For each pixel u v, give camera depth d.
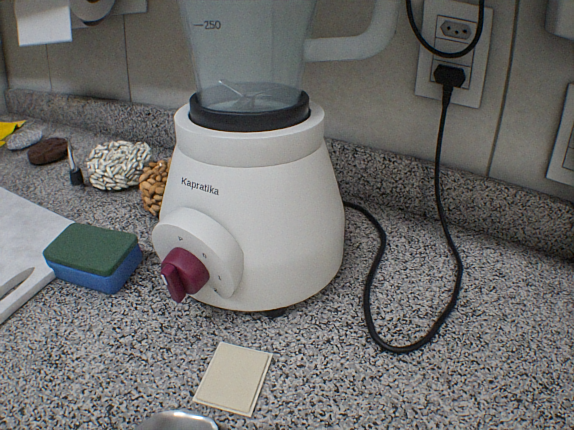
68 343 0.308
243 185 0.303
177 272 0.306
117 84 0.686
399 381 0.291
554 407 0.249
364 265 0.415
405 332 0.336
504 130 0.416
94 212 0.492
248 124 0.298
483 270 0.406
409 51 0.430
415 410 0.267
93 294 0.364
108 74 0.686
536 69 0.364
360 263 0.418
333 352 0.318
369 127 0.501
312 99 0.521
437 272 0.405
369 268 0.411
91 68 0.702
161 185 0.460
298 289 0.344
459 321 0.344
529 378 0.279
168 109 0.634
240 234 0.312
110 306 0.352
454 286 0.386
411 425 0.256
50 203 0.510
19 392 0.254
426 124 0.463
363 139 0.513
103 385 0.276
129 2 0.576
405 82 0.451
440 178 0.463
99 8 0.546
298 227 0.323
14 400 0.246
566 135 0.370
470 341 0.322
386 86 0.465
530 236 0.434
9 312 0.322
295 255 0.327
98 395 0.267
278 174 0.307
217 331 0.335
